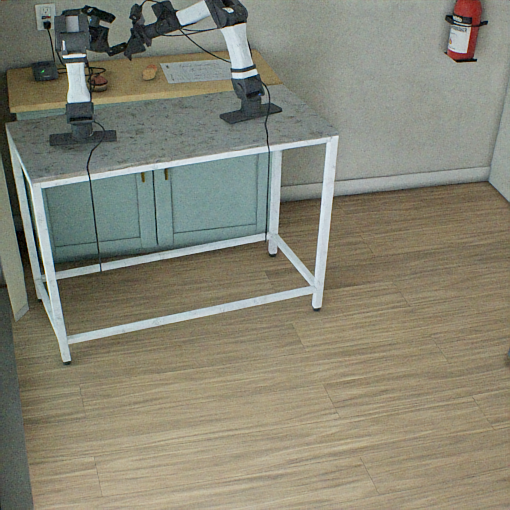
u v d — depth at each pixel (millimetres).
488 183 4159
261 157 3347
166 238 3503
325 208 2977
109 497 2540
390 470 2650
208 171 3341
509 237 3764
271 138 2728
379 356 3100
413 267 3562
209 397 2912
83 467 2636
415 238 3742
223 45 3384
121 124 2797
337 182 3969
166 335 3177
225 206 3474
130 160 2593
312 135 2752
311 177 3929
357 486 2595
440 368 3049
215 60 3296
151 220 3425
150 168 2617
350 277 3497
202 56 3332
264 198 3484
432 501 2545
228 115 2841
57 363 3035
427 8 3476
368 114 3769
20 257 3353
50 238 3366
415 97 3765
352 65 3582
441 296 3401
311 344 3150
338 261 3588
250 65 2768
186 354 3092
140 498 2540
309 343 3154
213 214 3486
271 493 2568
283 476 2626
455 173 4098
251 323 3244
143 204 3364
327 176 2888
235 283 3450
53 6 3100
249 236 3508
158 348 3116
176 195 3381
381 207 3950
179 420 2819
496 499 2550
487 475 2631
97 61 3281
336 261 3588
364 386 2969
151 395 2914
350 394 2935
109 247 3466
